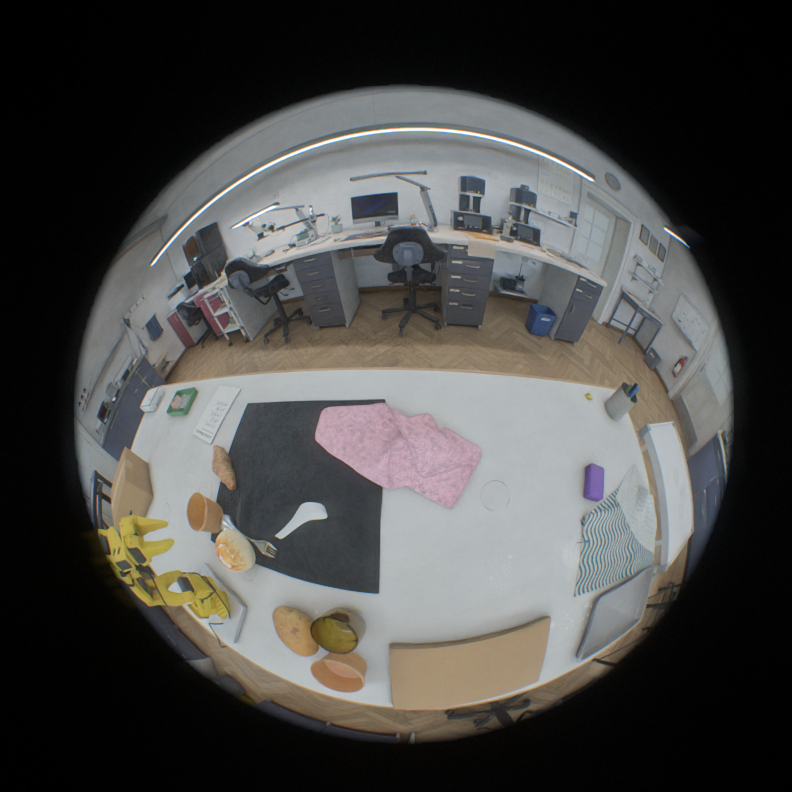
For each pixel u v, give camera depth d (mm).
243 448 445
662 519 231
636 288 1449
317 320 2019
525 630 189
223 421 500
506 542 320
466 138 651
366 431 448
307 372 578
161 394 602
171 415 528
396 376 548
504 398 497
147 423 527
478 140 641
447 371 553
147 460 411
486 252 1284
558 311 1719
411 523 356
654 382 1625
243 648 144
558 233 1448
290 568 298
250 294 1444
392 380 541
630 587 156
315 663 148
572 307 1523
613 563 226
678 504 206
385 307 2337
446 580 293
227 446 453
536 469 393
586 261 1801
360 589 284
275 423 482
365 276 2447
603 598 168
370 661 191
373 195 1372
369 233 1381
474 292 1656
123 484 187
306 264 1464
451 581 291
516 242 1405
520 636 183
